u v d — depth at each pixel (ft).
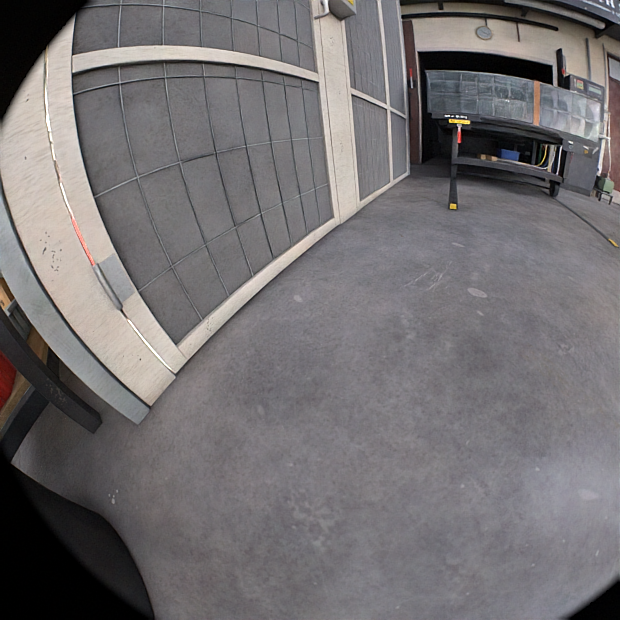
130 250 0.851
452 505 0.597
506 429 0.827
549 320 1.359
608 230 3.034
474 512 0.545
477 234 2.704
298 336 1.504
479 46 5.679
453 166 6.110
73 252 0.502
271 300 1.862
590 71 3.413
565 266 1.949
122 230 0.778
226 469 0.752
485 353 1.238
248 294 1.824
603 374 0.861
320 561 0.436
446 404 1.014
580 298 1.490
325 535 0.538
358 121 3.104
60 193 0.362
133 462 0.625
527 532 0.382
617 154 5.322
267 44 1.149
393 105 4.609
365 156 3.662
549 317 1.383
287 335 1.516
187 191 1.123
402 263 2.195
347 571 0.399
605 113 4.317
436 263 2.153
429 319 1.540
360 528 0.565
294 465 0.809
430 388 1.107
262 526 0.545
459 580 0.299
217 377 1.219
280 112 1.652
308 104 1.955
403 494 0.677
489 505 0.551
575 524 0.295
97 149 0.488
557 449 0.645
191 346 1.318
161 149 0.855
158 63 0.540
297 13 1.182
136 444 0.726
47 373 0.420
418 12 5.408
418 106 8.855
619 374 0.802
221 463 0.773
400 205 3.905
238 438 0.902
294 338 1.490
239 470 0.759
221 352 1.396
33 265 0.286
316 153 2.355
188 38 0.588
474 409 0.960
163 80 0.639
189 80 0.792
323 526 0.573
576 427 0.689
